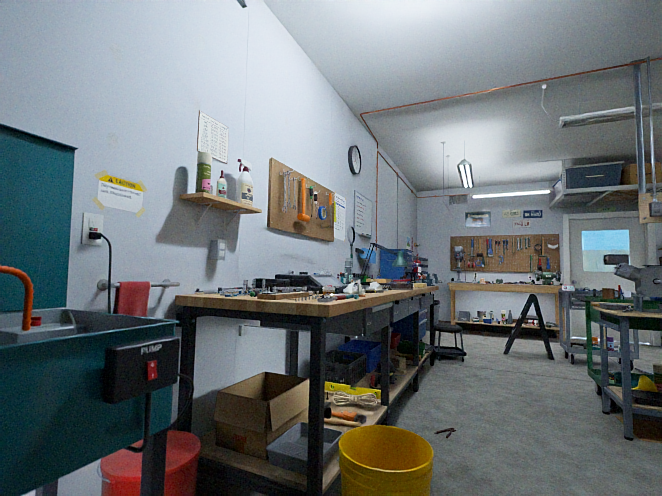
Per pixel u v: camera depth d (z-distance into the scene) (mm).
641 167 2686
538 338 5783
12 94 1028
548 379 3440
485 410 2603
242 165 1886
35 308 1020
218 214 1816
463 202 6705
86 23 1222
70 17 1175
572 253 5991
